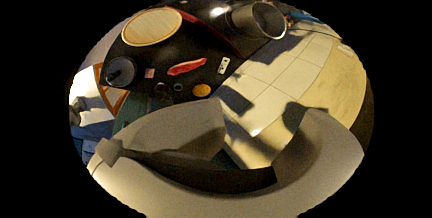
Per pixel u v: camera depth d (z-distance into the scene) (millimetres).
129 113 222
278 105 231
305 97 186
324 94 142
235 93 337
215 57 262
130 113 226
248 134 273
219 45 221
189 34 144
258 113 267
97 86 86
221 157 335
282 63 227
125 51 81
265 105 257
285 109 215
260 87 276
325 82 135
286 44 204
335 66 87
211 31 139
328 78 124
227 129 327
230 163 325
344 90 83
